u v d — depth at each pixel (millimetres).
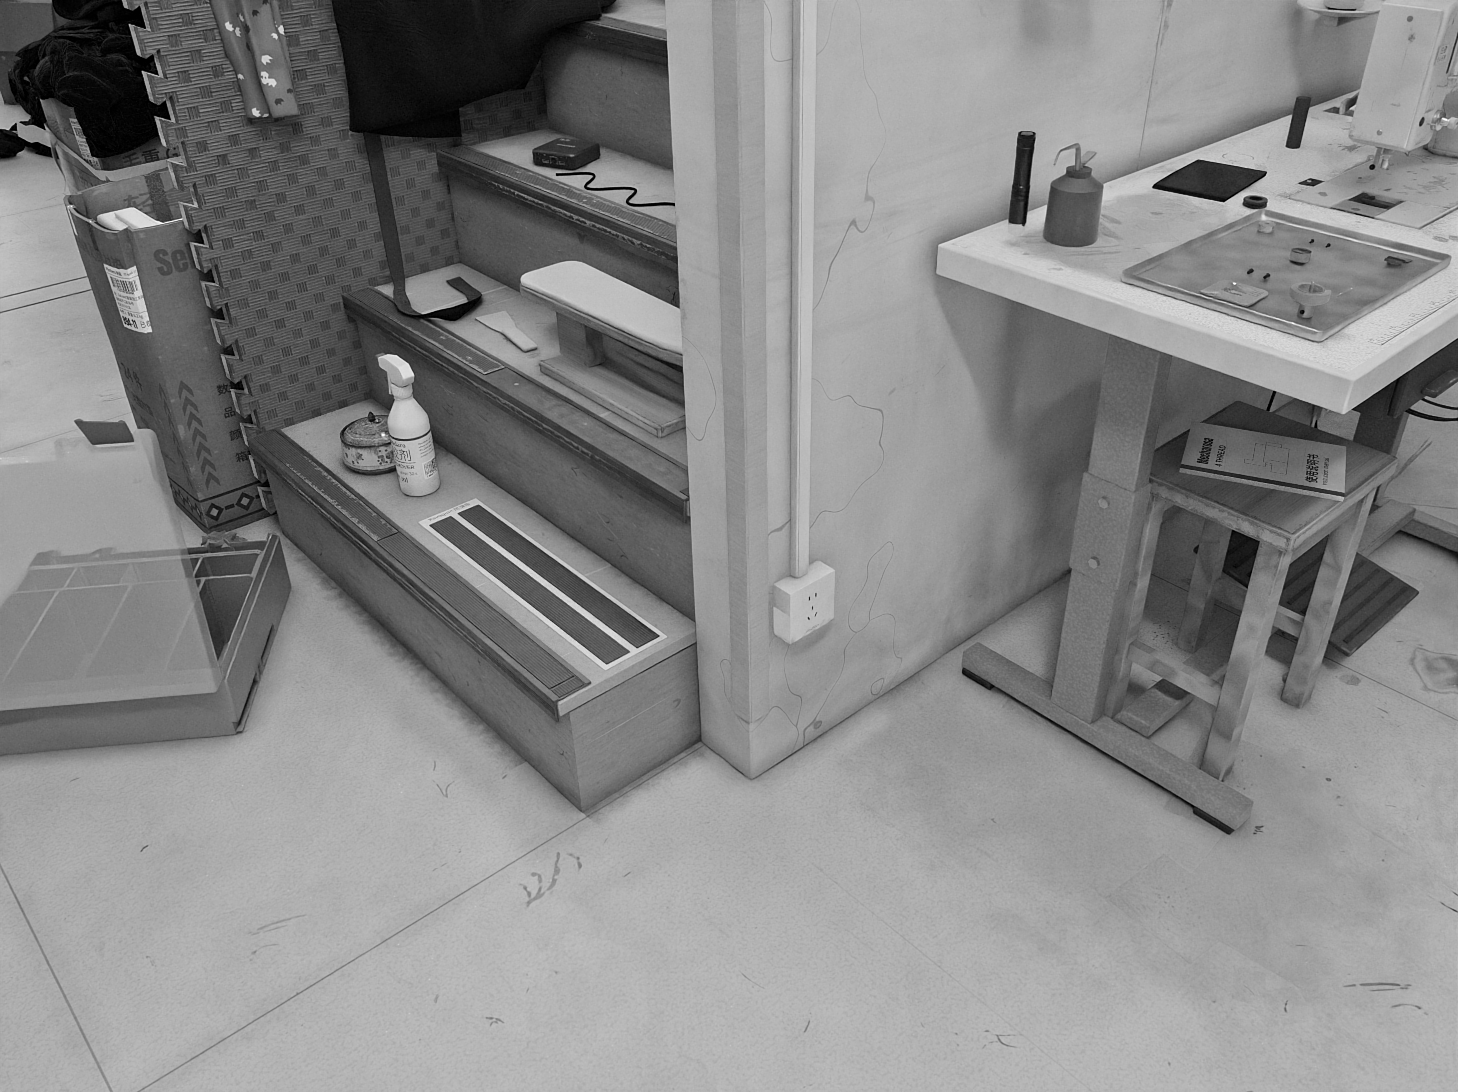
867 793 1806
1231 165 1812
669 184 2129
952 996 1513
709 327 1471
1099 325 1431
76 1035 1487
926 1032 1471
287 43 2069
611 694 1716
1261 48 1957
